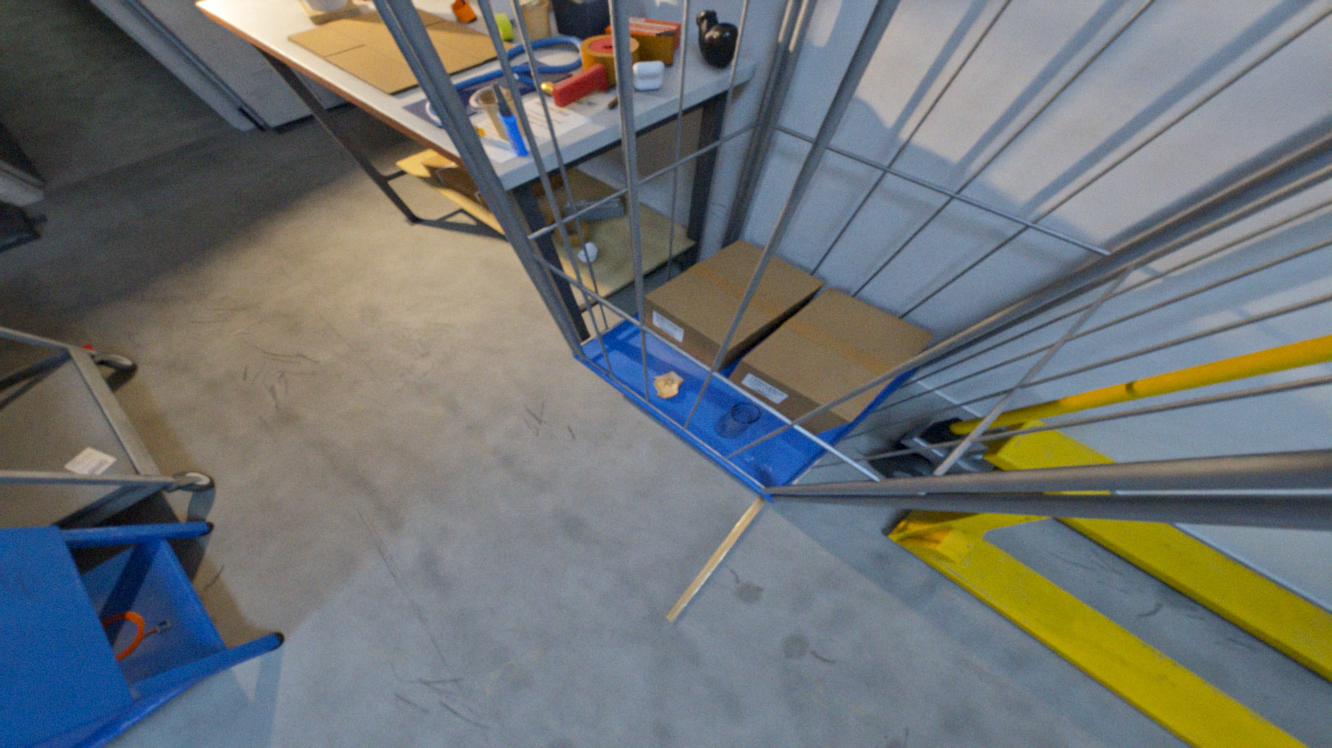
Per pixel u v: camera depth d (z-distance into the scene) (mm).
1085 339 768
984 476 304
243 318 1438
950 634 925
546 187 402
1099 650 839
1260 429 695
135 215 1736
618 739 847
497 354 1337
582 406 1235
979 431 469
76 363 1137
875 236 889
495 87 511
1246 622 863
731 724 855
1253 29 409
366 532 1065
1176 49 448
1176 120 464
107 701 643
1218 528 912
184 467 1165
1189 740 772
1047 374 883
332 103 2028
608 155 1295
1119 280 578
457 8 849
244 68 1744
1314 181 432
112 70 2416
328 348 1364
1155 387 495
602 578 998
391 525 1072
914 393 1226
